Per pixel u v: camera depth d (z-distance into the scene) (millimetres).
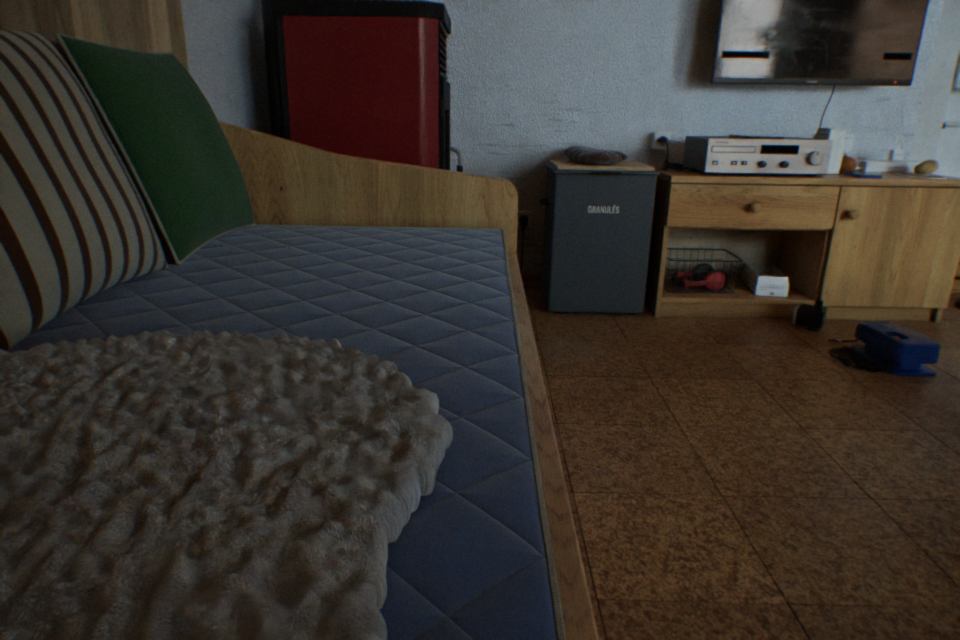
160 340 720
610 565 1109
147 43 1447
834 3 2305
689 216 2287
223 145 1414
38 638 330
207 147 1345
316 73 1903
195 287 1066
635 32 2474
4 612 345
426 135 1959
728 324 2359
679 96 2541
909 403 1740
